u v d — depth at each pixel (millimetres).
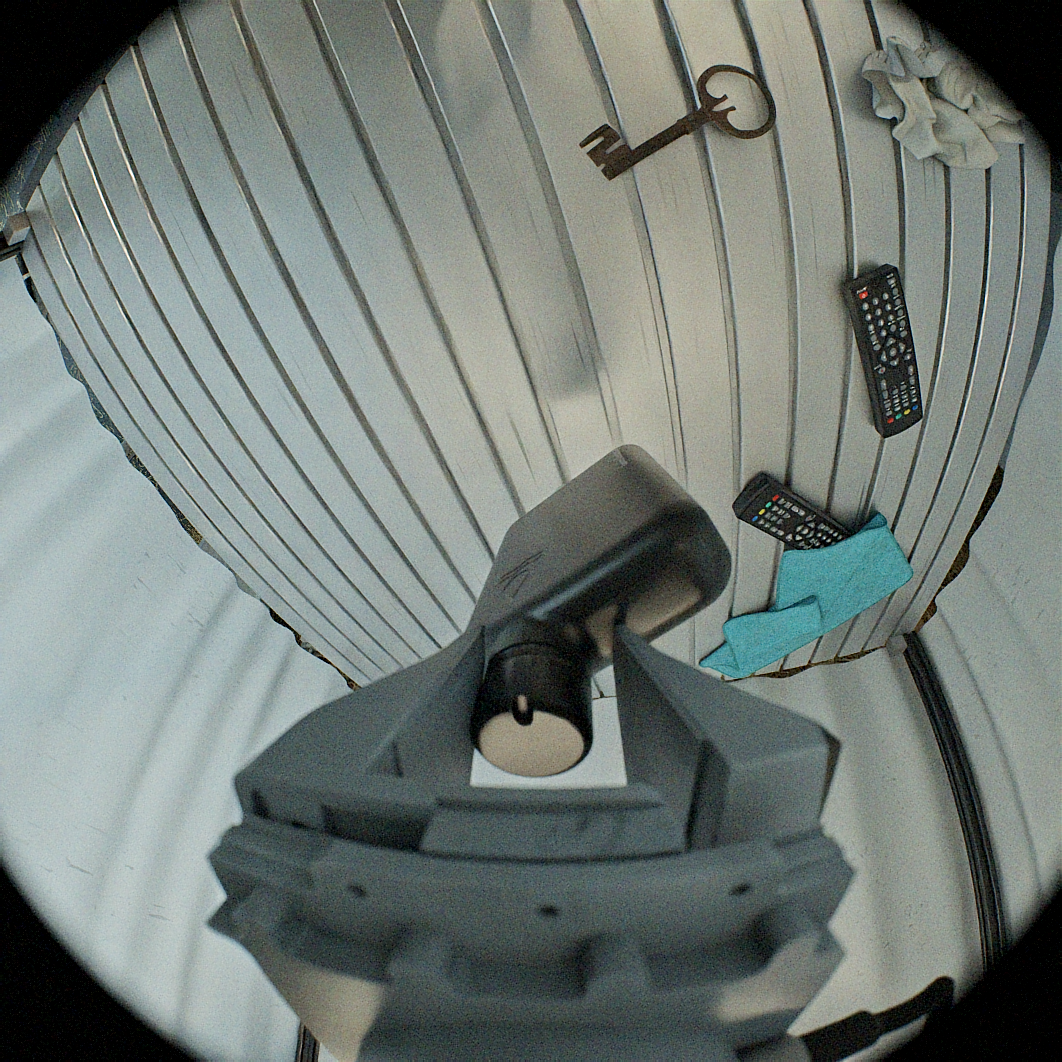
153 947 208
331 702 66
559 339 305
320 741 53
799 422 330
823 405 315
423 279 286
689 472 380
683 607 118
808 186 197
